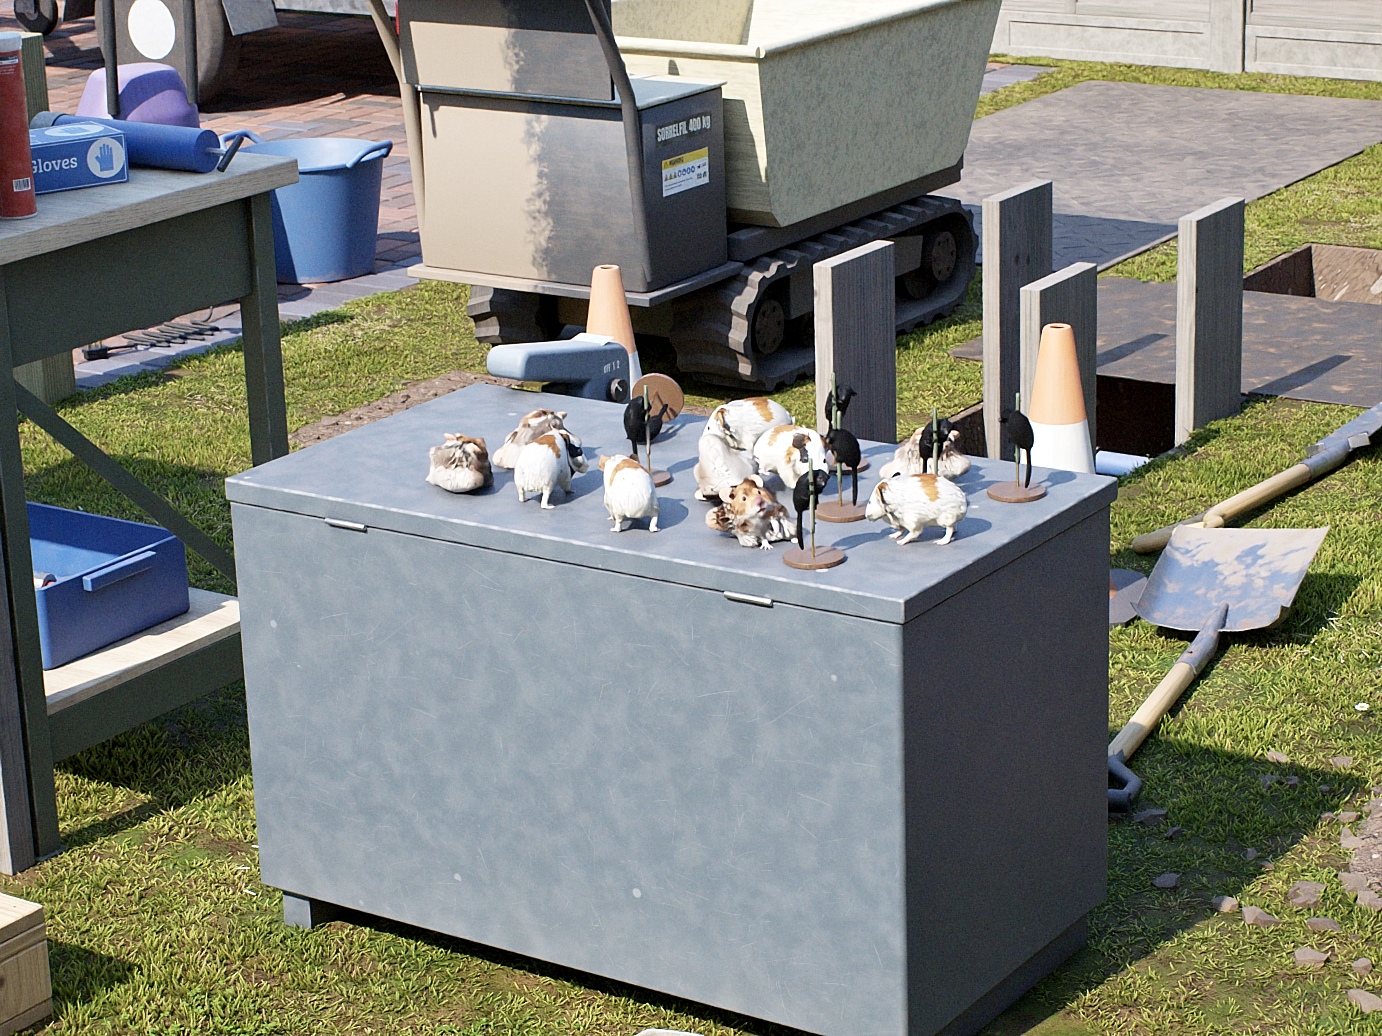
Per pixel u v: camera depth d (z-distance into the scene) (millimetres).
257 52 10973
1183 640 4908
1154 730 4519
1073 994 3740
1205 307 5973
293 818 3909
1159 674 4748
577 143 6070
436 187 6298
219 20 9617
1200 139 8806
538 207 6166
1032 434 3617
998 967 3628
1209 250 5951
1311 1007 3687
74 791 4438
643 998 3759
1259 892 3990
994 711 3525
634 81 6218
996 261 6147
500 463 3816
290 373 6635
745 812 3499
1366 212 7858
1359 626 4939
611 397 4278
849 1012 3493
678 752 3530
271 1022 3739
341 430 6229
